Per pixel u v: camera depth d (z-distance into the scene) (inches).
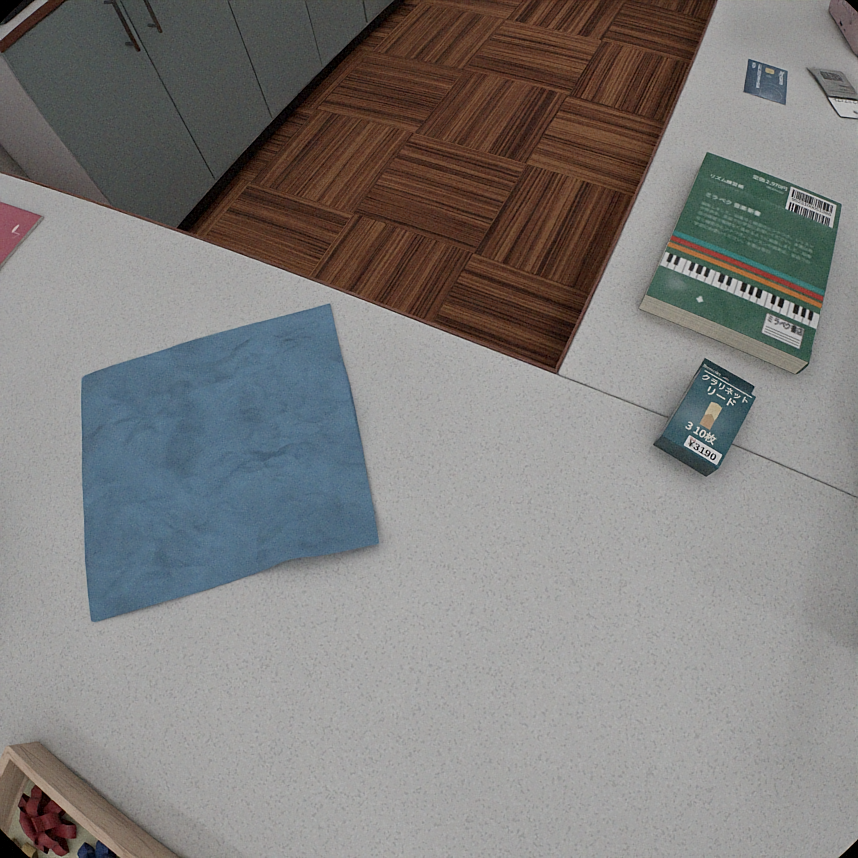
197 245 20.37
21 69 38.02
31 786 12.78
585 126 71.26
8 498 16.64
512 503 15.40
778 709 12.64
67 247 21.10
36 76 39.77
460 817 12.31
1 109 44.85
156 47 49.62
